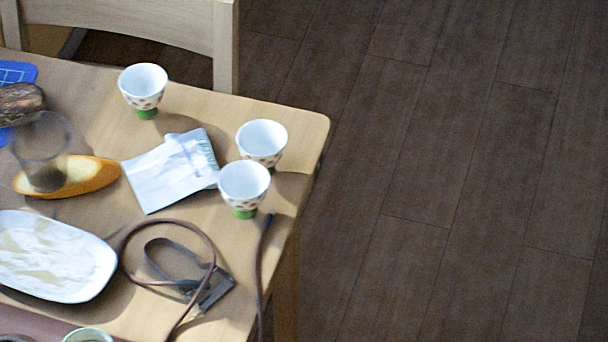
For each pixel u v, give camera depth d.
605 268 2.742
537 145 2.963
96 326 1.791
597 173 2.909
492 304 2.687
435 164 2.929
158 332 1.785
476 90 3.073
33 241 1.874
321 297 2.702
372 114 3.026
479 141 2.972
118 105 2.055
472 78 3.098
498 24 3.216
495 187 2.885
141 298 1.821
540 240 2.791
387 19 3.228
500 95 3.063
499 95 3.063
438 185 2.890
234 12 2.106
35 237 1.879
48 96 2.069
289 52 3.156
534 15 3.238
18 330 1.779
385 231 2.810
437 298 2.698
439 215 2.837
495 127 2.999
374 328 2.652
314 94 3.067
